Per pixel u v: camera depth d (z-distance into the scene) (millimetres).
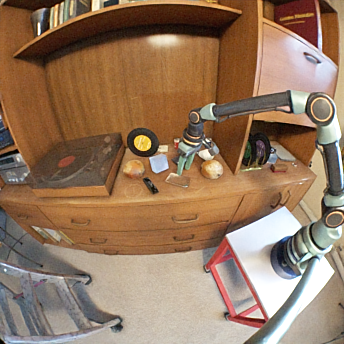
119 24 374
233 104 283
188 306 642
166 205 532
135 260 922
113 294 677
